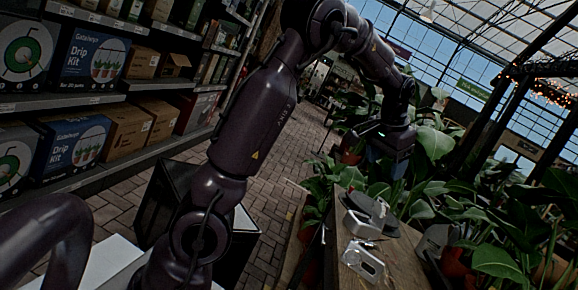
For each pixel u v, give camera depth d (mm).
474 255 687
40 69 1332
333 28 391
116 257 761
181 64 2457
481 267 667
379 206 1182
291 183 3892
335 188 1532
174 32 2085
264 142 423
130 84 1898
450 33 13531
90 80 1624
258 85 400
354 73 14807
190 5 2267
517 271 690
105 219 1832
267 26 5792
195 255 418
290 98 419
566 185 860
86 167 1849
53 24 1296
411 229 1548
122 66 1806
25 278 1315
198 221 416
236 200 425
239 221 1636
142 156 2347
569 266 882
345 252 909
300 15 392
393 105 648
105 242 785
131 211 2002
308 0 389
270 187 3454
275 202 3176
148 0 1847
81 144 1710
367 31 472
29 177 1551
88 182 1836
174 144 2845
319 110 13724
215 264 1572
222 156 407
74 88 1552
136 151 2352
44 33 1276
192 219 416
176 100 3000
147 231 1739
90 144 1784
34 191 1535
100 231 1734
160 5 1886
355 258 902
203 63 2928
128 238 1789
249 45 5269
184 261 433
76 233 200
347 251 909
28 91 1328
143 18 1823
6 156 1304
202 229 403
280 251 2434
